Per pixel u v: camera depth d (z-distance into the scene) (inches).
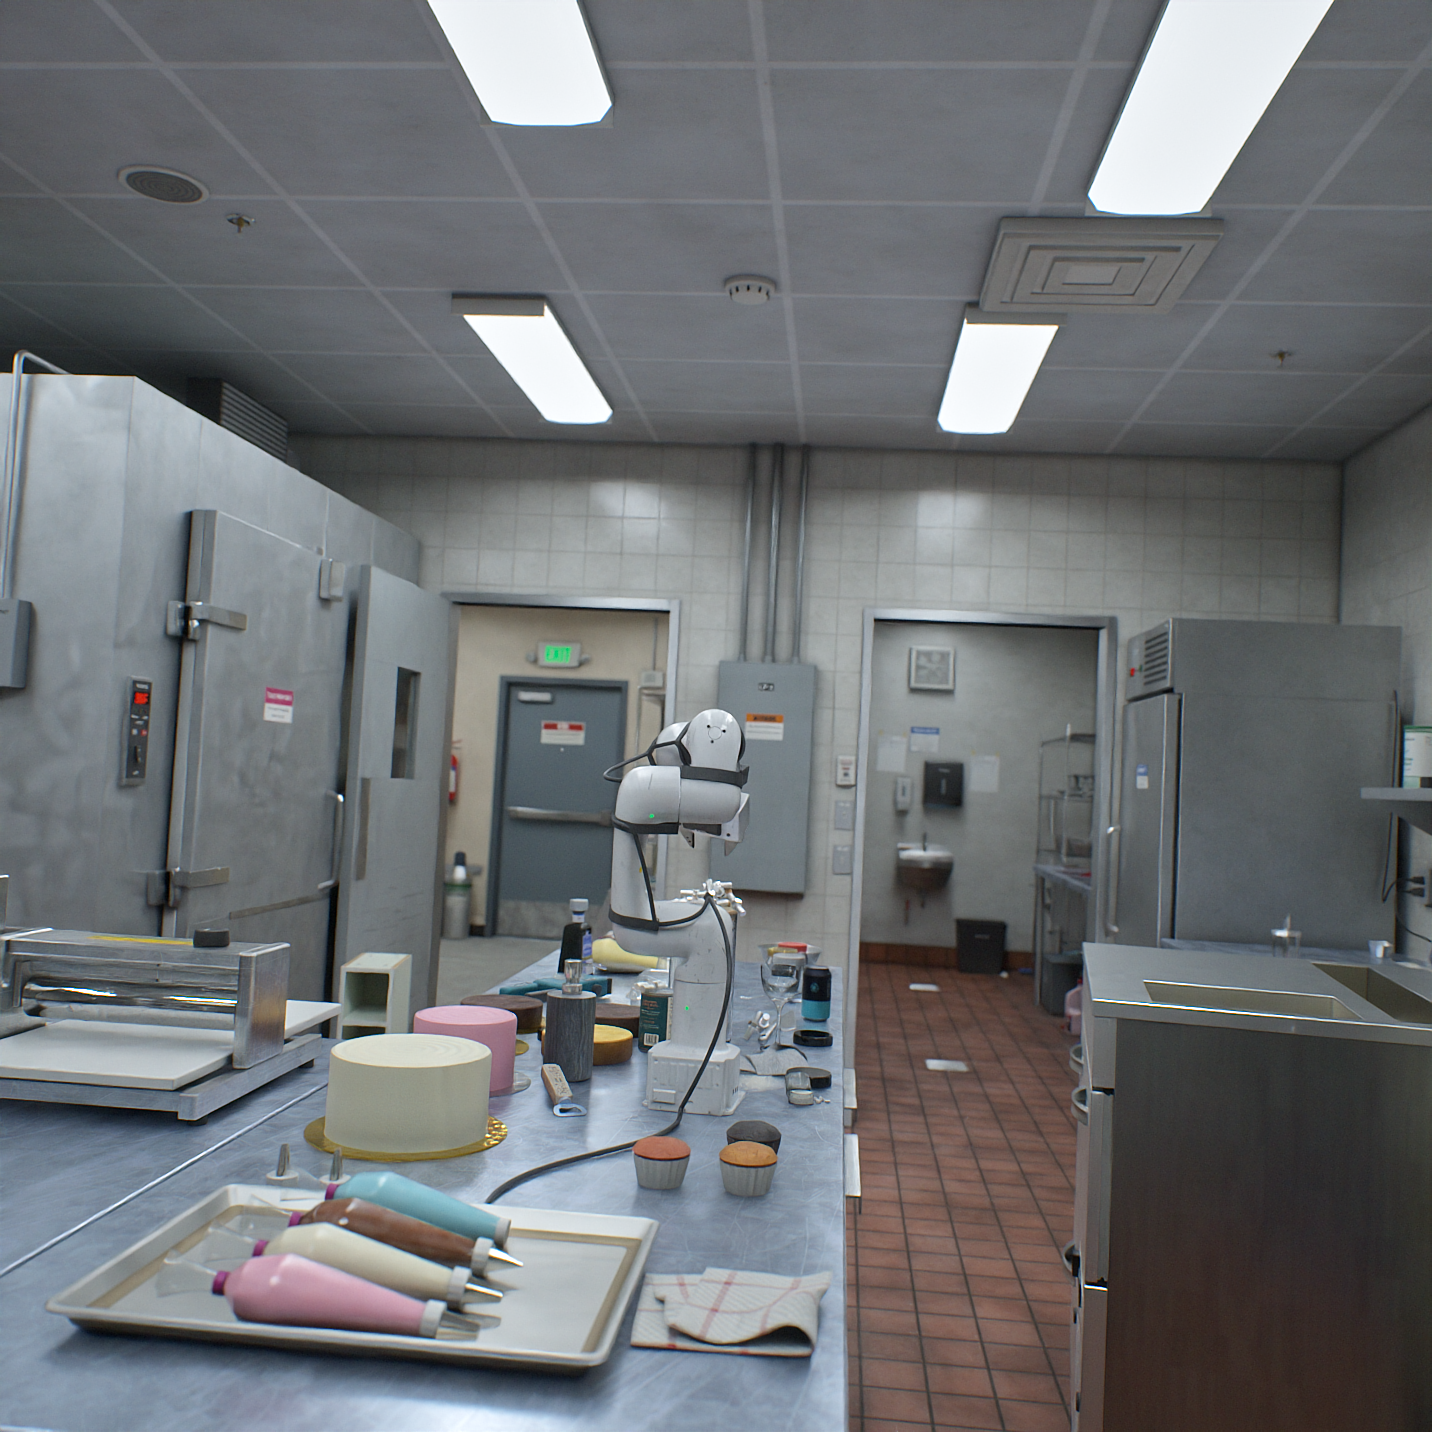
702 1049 74.25
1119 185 113.46
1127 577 210.33
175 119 114.80
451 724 223.15
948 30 95.38
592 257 140.93
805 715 209.34
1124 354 163.17
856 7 93.13
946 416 187.77
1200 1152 87.39
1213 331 153.63
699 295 150.48
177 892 139.94
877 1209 168.87
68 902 128.87
